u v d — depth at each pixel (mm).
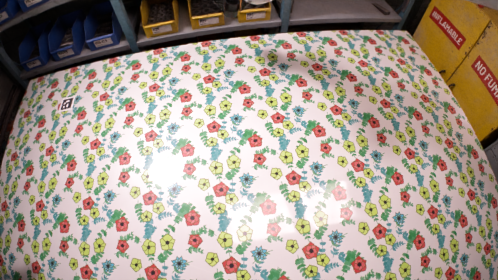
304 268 547
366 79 863
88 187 658
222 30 1070
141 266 549
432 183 643
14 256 520
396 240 566
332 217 612
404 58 933
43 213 607
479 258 496
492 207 575
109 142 739
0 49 810
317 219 611
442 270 503
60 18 1023
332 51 942
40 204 621
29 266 513
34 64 964
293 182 666
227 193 654
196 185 666
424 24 1045
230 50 945
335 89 837
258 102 809
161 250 573
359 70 887
